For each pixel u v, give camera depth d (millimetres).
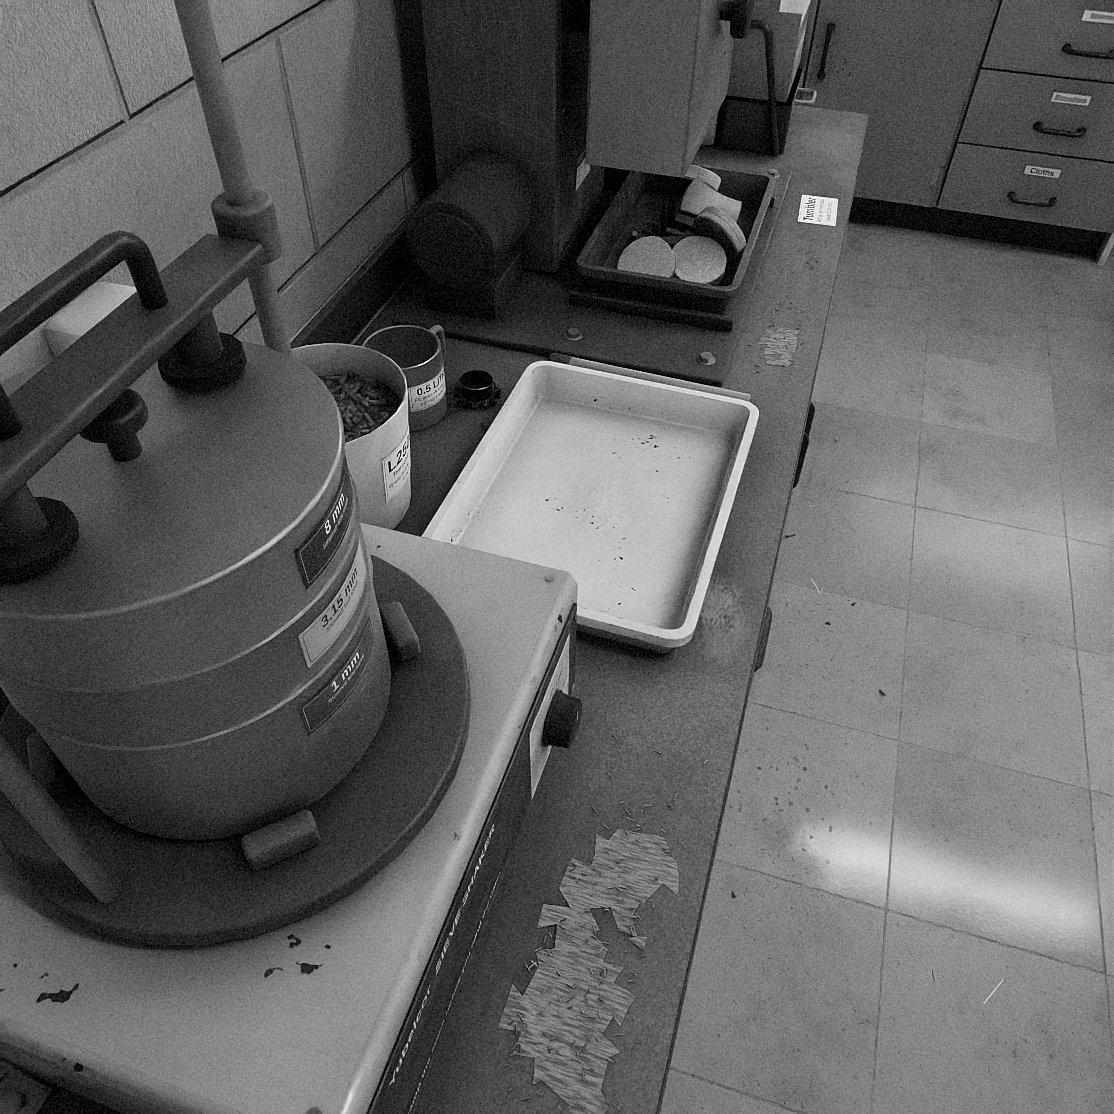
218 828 501
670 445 1068
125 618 368
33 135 689
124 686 400
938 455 2018
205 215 901
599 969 661
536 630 663
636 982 656
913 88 2420
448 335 1224
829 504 1907
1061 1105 1143
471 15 1097
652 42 1038
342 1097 456
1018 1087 1158
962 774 1469
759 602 906
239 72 901
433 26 1120
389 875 535
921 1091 1154
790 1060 1179
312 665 458
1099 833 1398
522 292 1285
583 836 734
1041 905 1321
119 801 484
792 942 1284
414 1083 546
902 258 2623
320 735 494
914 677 1601
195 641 395
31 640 377
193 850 514
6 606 365
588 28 1162
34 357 739
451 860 546
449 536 941
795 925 1300
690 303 1227
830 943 1283
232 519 400
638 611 893
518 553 947
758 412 1045
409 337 1094
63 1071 493
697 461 1049
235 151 447
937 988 1241
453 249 1141
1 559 366
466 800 569
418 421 1080
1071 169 2439
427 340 1087
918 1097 1150
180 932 482
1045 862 1366
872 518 1878
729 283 1299
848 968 1259
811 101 1623
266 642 419
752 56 1529
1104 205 2475
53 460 427
